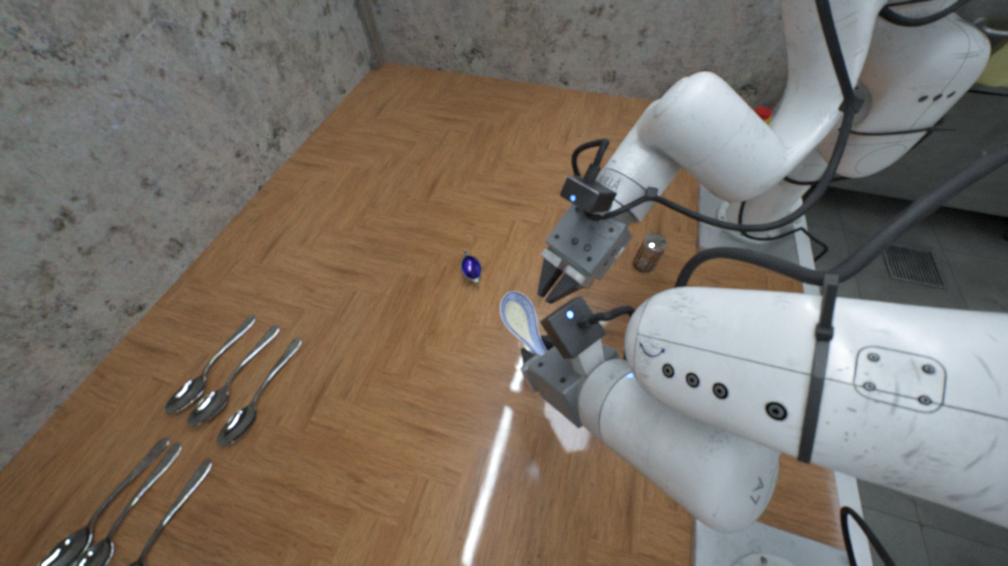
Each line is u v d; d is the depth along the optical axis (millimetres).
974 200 1540
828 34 281
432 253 799
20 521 544
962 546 1084
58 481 572
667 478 249
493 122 1051
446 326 703
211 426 612
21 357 574
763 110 925
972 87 1252
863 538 514
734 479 222
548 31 1022
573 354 322
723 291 200
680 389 203
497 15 1027
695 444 238
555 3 963
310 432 603
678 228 823
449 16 1067
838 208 1816
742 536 502
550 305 723
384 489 557
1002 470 127
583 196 369
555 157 963
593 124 1036
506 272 768
